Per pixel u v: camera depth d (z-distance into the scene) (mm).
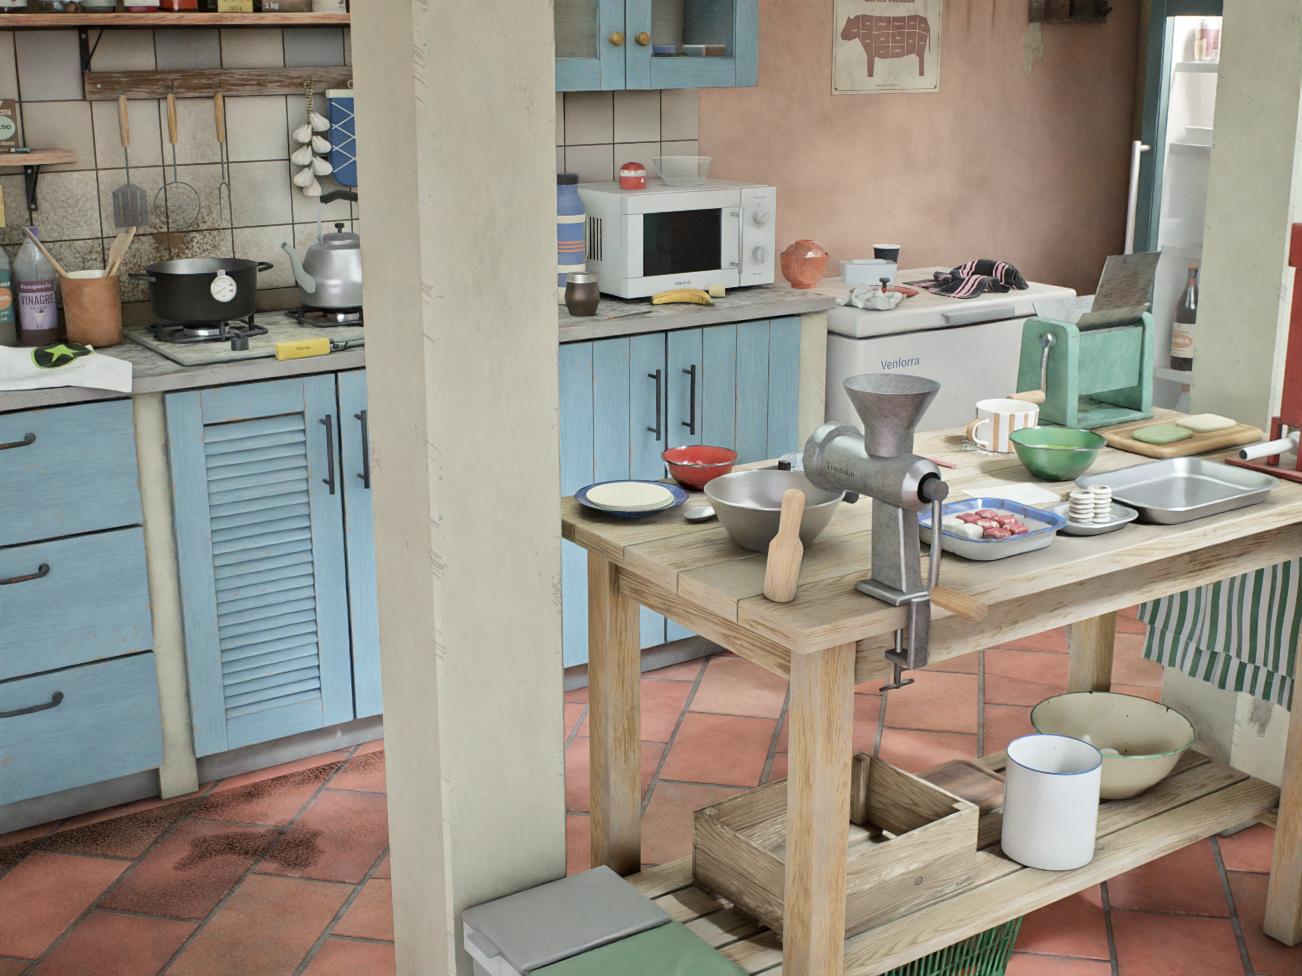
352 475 3417
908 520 1996
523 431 2073
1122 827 2710
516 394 2055
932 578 1973
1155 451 2673
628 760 2516
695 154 4416
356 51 2010
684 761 3552
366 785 3439
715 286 4015
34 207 3485
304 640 3447
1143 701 2937
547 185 2011
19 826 3235
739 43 4038
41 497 3063
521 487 2091
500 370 2034
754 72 4084
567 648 3832
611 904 2175
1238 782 2876
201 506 3246
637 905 2172
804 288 4465
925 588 2024
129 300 3651
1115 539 2256
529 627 2148
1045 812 2540
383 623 2214
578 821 3284
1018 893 2499
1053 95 5136
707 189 4013
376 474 2156
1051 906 2958
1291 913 2803
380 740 3657
